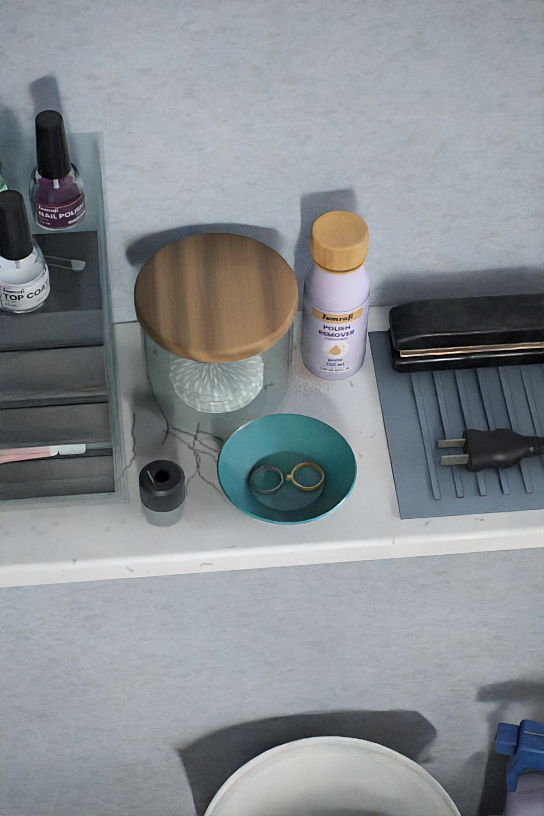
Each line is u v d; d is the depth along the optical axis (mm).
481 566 1165
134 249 1159
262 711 1277
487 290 1220
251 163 1112
